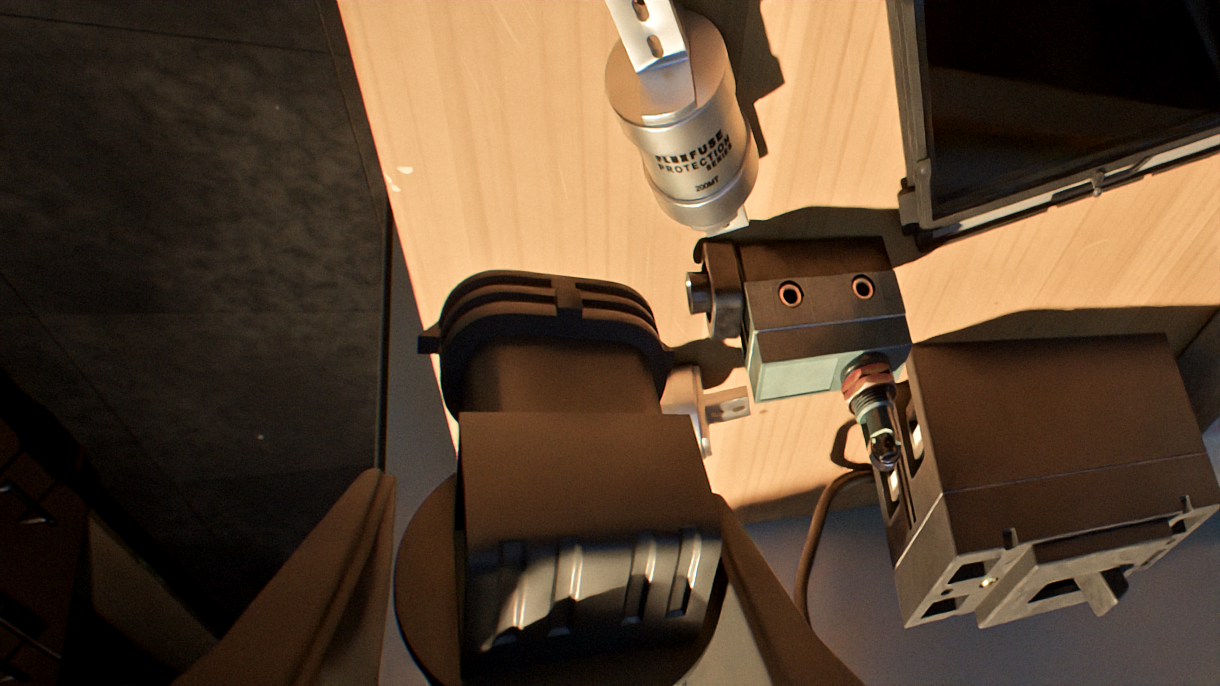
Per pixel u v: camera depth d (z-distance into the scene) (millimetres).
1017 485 320
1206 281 369
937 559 311
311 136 1155
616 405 82
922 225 259
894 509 363
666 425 82
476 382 78
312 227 1271
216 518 1750
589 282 90
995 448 323
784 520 426
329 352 1486
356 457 1747
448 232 208
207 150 1121
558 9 172
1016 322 341
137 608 1743
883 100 222
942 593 329
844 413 353
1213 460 539
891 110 226
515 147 195
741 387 285
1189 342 416
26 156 1049
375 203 1275
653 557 73
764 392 242
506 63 178
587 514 70
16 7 921
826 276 250
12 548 1240
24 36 945
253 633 57
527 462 71
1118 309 362
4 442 1235
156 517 1683
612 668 75
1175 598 521
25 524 1272
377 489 77
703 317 269
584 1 173
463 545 75
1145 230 318
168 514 1688
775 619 79
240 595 2015
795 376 241
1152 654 495
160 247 1211
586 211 218
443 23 167
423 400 372
